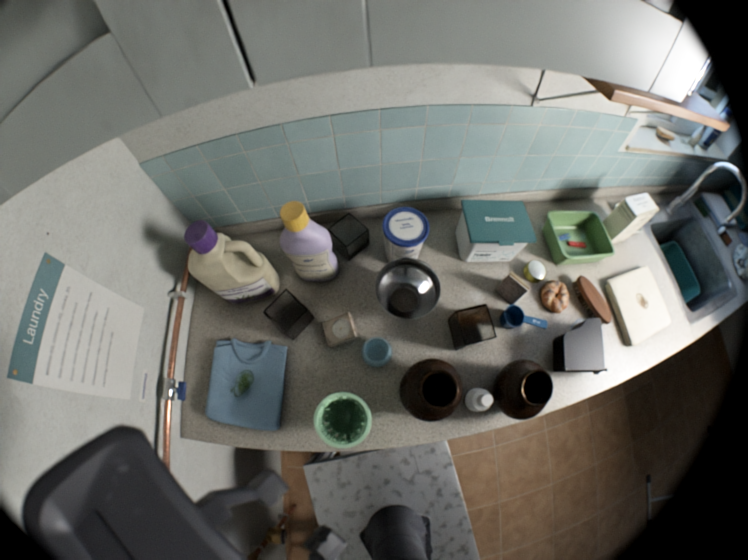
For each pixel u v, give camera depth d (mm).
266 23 110
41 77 100
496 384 448
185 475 492
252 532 665
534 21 99
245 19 106
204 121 477
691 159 466
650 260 541
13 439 159
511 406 401
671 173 550
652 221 601
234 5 98
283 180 639
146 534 59
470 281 638
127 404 405
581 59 111
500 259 631
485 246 583
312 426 521
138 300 508
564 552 585
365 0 102
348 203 729
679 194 626
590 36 95
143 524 61
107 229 438
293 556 866
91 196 397
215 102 444
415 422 495
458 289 633
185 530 69
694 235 571
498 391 433
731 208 483
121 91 126
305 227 514
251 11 103
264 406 539
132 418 405
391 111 484
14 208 234
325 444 497
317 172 623
